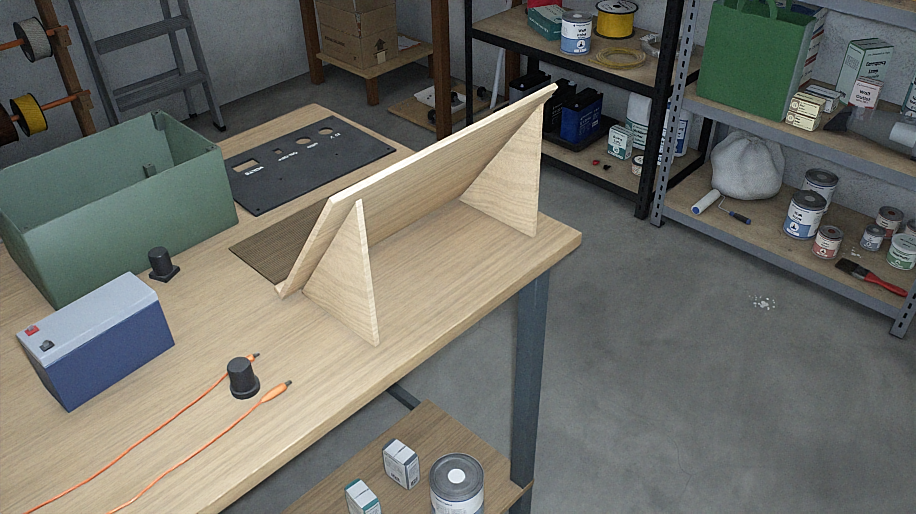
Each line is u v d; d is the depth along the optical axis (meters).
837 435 1.816
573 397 1.940
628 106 2.760
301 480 1.743
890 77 2.179
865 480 1.706
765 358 2.039
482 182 1.120
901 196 2.323
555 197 2.723
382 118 3.266
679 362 2.035
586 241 2.499
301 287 1.000
